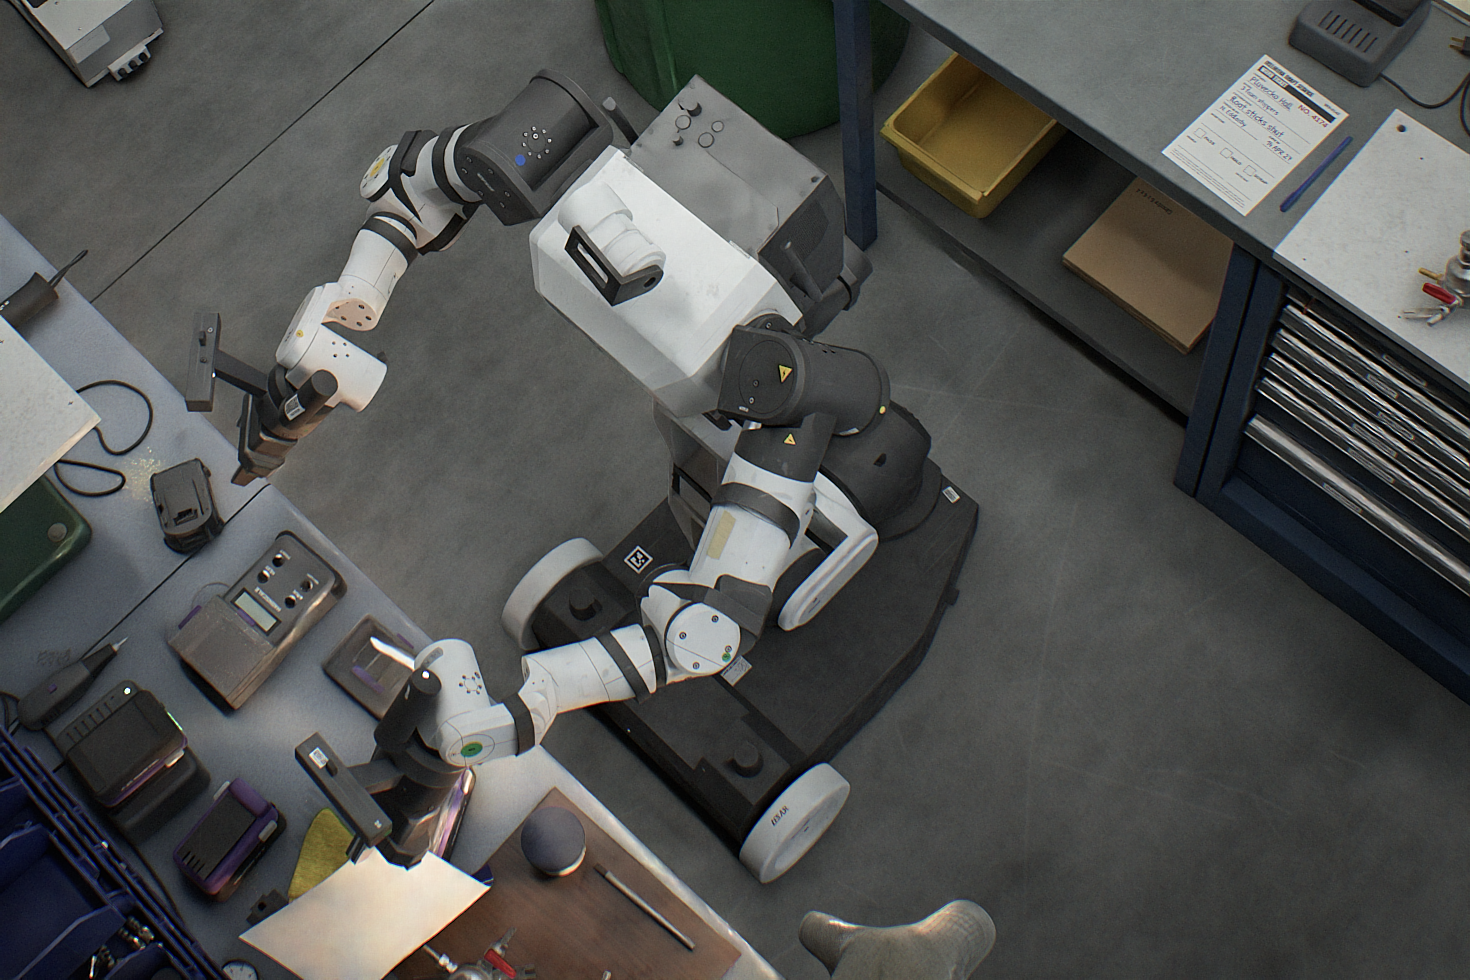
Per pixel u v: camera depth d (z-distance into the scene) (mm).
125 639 2783
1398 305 2669
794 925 3241
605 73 4180
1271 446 3214
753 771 3161
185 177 4188
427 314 3940
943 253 3854
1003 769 3327
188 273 4064
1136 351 3478
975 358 3730
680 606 2230
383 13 4341
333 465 3796
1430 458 2926
